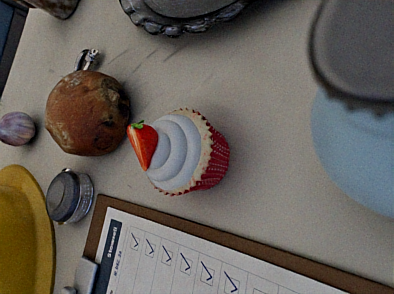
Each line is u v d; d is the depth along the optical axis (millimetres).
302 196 192
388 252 161
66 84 308
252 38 241
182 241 238
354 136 63
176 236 242
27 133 435
